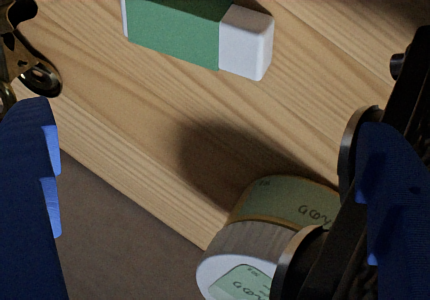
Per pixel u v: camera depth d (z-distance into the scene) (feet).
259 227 0.939
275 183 0.988
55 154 0.395
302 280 0.555
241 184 1.068
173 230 1.242
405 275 0.303
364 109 0.669
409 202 0.329
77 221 1.210
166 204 1.195
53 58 1.119
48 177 0.353
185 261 1.218
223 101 0.986
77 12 1.032
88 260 1.179
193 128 1.050
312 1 0.817
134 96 1.075
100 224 1.217
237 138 1.014
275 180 0.993
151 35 0.921
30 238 0.326
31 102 0.399
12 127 0.380
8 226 0.332
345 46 0.828
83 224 1.209
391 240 0.337
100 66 1.074
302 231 0.593
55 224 0.376
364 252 0.444
